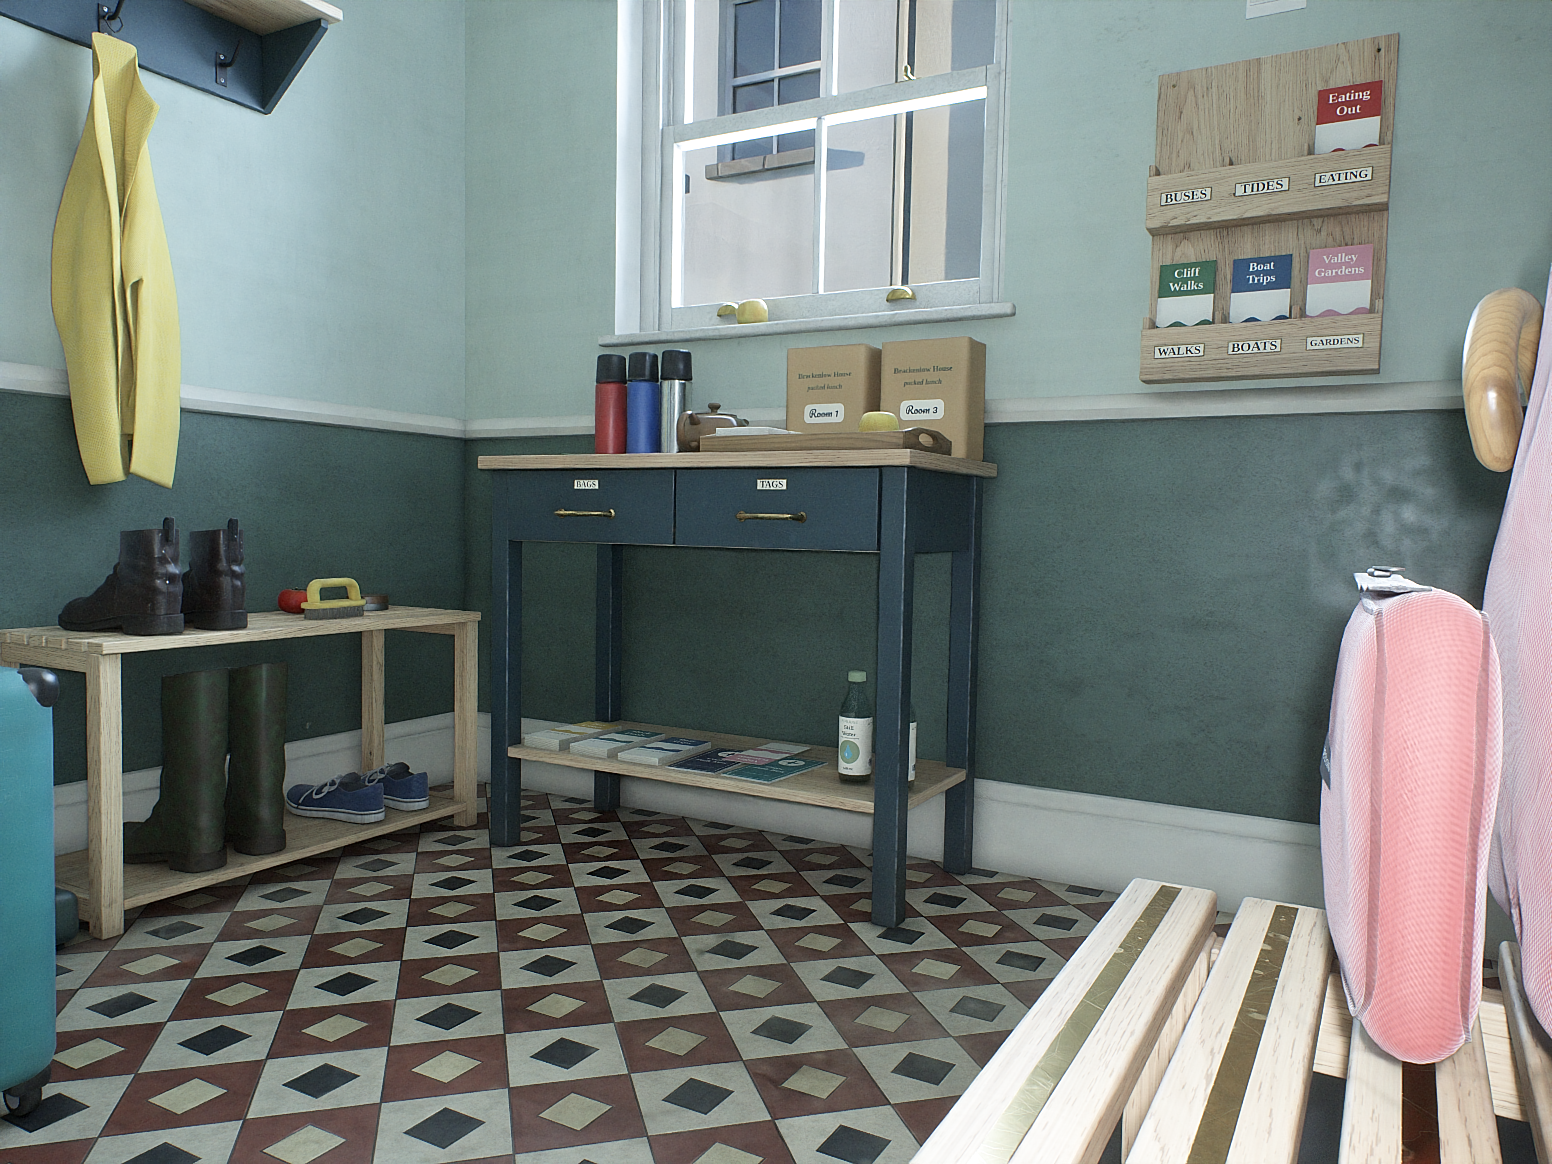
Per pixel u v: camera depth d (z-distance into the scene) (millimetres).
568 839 2507
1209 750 2139
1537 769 416
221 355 2423
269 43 2443
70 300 2123
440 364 2965
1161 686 2177
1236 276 2066
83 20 2132
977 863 2354
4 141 2042
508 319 2959
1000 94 2387
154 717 2330
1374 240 1960
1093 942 588
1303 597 2048
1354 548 2004
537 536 2349
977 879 2279
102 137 2099
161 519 2324
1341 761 441
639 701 2799
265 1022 1582
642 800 2780
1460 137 1903
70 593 2174
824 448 2004
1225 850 2111
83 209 2111
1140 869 2190
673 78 2863
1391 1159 391
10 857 1274
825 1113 1364
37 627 2062
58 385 2119
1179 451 2143
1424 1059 404
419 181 2877
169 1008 1623
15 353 2071
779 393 2566
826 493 2011
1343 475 2008
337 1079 1426
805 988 1728
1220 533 2113
